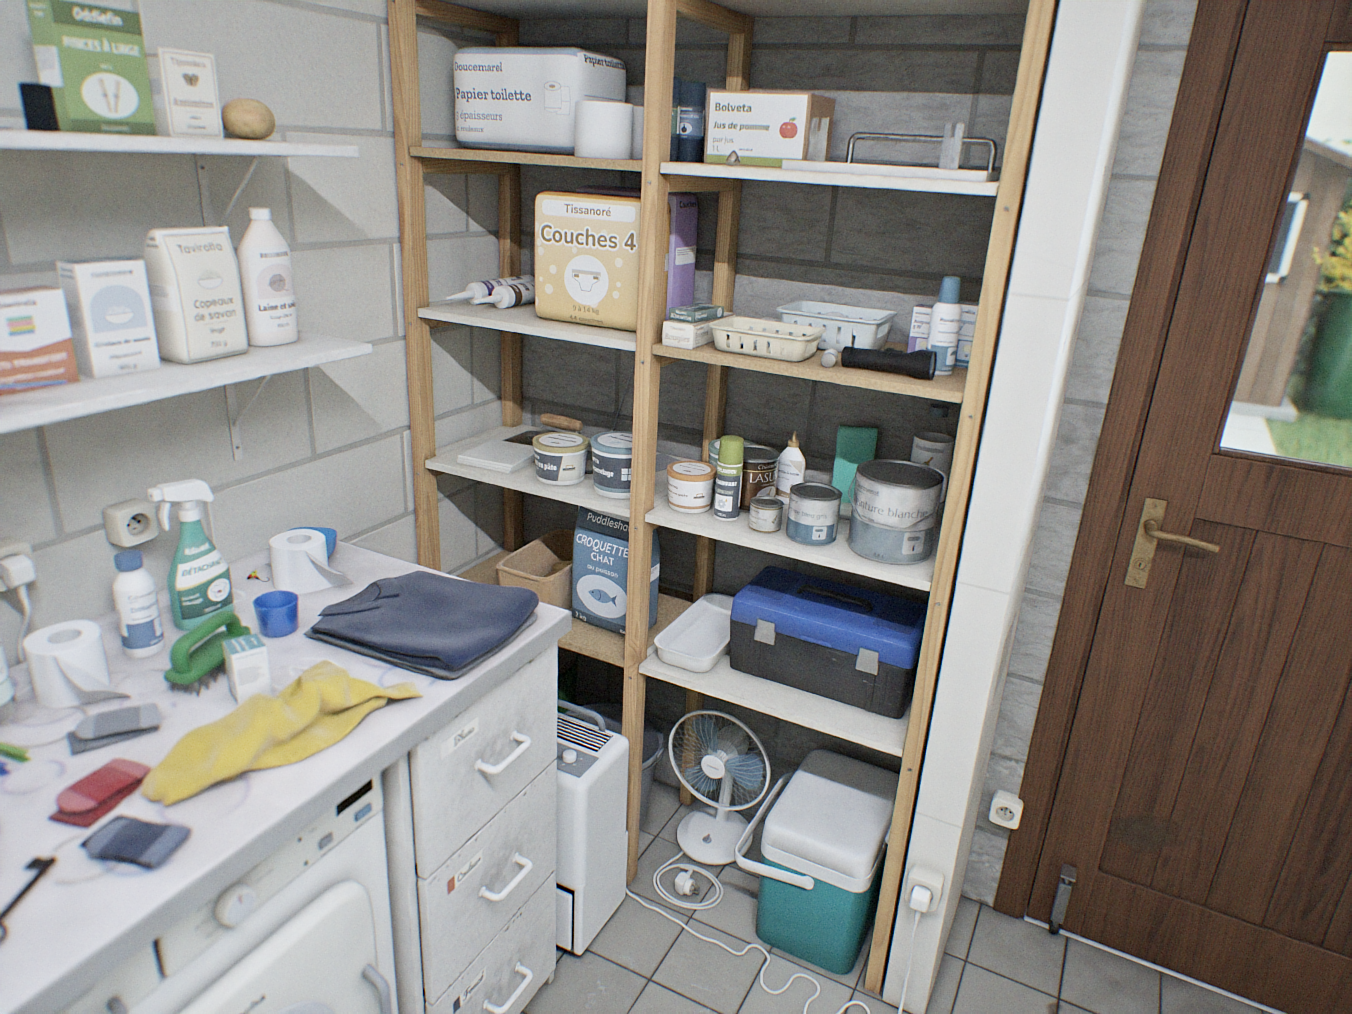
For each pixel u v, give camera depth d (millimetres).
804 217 1949
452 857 1494
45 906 970
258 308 1544
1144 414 1761
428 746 1372
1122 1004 1997
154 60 1329
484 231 2221
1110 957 2115
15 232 1313
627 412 2295
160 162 1478
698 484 1876
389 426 2067
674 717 2522
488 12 2013
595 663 2595
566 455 1989
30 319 1227
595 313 1884
